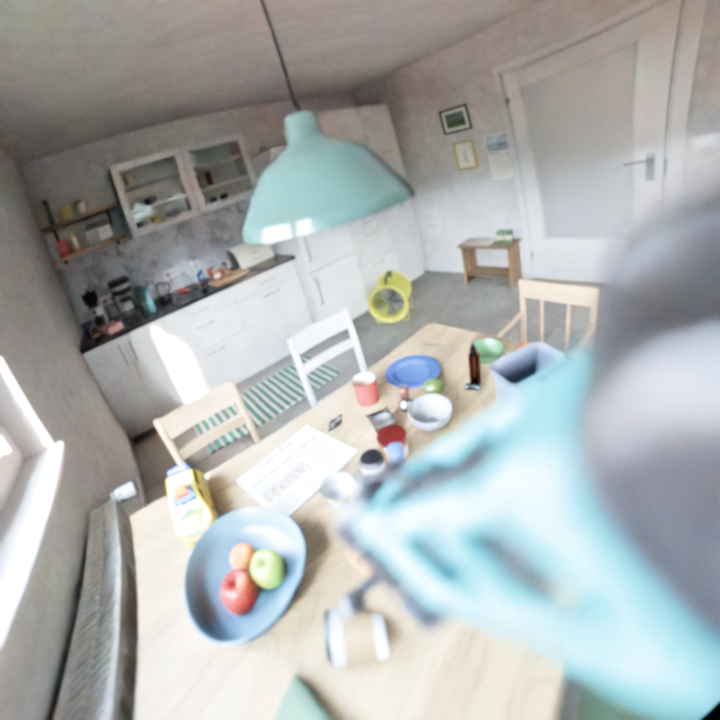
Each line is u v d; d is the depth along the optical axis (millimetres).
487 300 2955
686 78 1737
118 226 2831
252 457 1027
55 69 1327
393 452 567
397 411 1042
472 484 101
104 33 1217
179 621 576
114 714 511
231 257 3227
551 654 426
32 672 545
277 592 577
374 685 439
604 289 84
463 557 111
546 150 2495
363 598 297
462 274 3715
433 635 465
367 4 1666
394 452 566
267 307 3005
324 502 784
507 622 106
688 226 65
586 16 1949
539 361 896
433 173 3606
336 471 869
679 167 1862
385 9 1776
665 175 1925
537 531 81
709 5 1634
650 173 1972
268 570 576
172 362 2589
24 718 511
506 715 397
